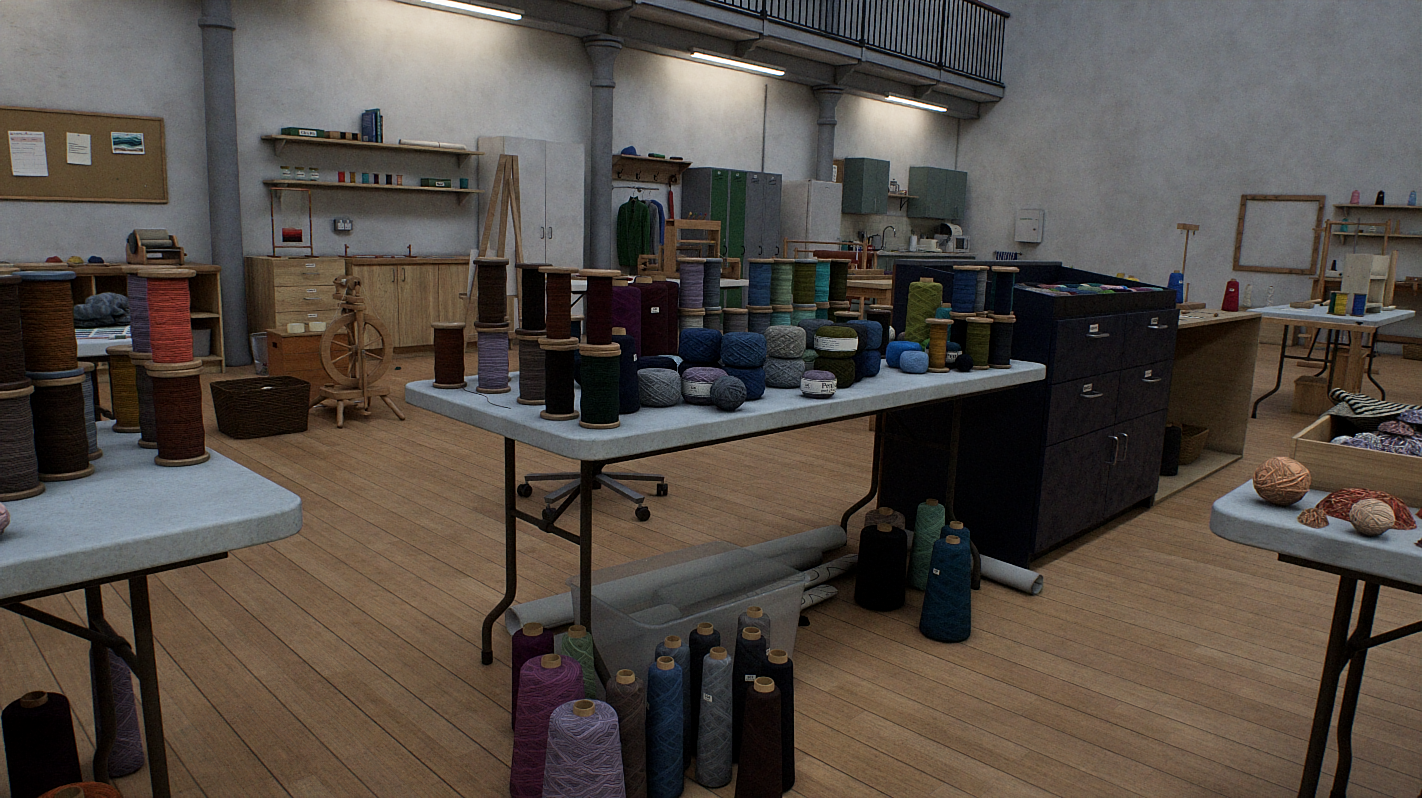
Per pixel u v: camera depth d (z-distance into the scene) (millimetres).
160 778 1360
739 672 1955
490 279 2065
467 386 2191
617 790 1630
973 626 2720
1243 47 11391
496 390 2105
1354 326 5157
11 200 6079
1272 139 11291
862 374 2446
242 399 4643
